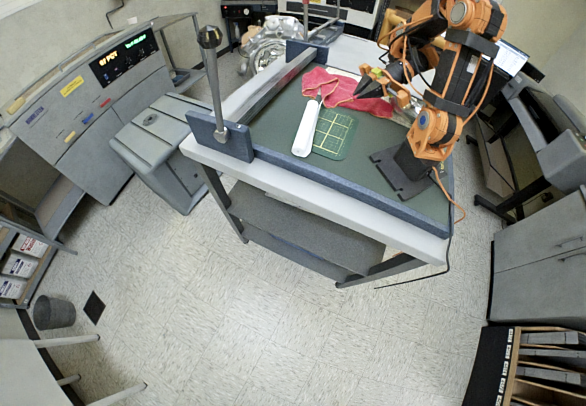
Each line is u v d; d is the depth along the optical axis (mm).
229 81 2212
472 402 629
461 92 244
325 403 809
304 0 476
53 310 749
